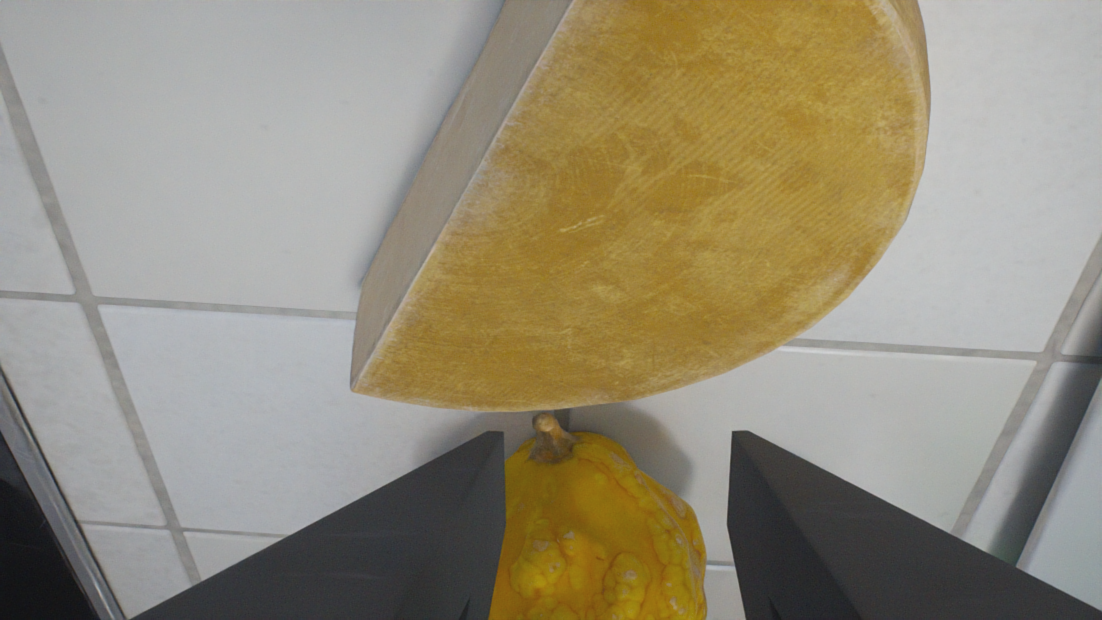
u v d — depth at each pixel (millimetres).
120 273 289
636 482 303
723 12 189
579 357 256
